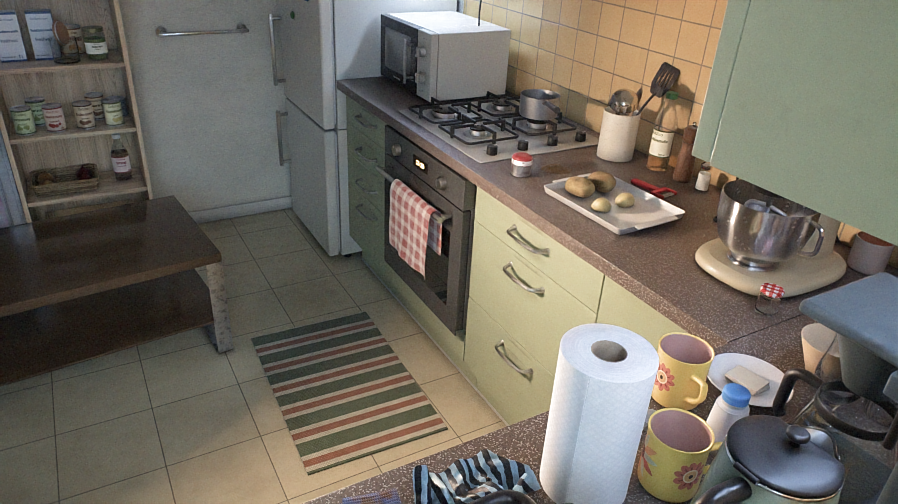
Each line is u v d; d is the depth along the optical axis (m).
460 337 2.379
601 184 1.852
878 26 0.381
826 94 0.415
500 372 2.170
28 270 2.258
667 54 2.036
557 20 2.451
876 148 0.395
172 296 2.665
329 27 2.757
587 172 2.027
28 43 2.847
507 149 2.159
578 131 2.270
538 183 1.931
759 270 1.450
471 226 2.163
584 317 1.719
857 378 0.831
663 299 1.402
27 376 2.206
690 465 0.885
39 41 2.739
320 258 3.322
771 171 0.459
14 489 1.998
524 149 2.149
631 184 1.958
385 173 2.434
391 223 2.432
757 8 0.444
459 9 3.040
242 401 2.383
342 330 2.784
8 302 2.086
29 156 3.038
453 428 2.314
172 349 2.627
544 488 0.931
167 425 2.261
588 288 1.680
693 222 1.744
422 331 2.814
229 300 2.952
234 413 2.328
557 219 1.721
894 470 0.764
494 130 2.326
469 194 2.074
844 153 0.412
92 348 2.350
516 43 2.698
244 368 2.545
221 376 2.498
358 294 3.046
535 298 1.902
